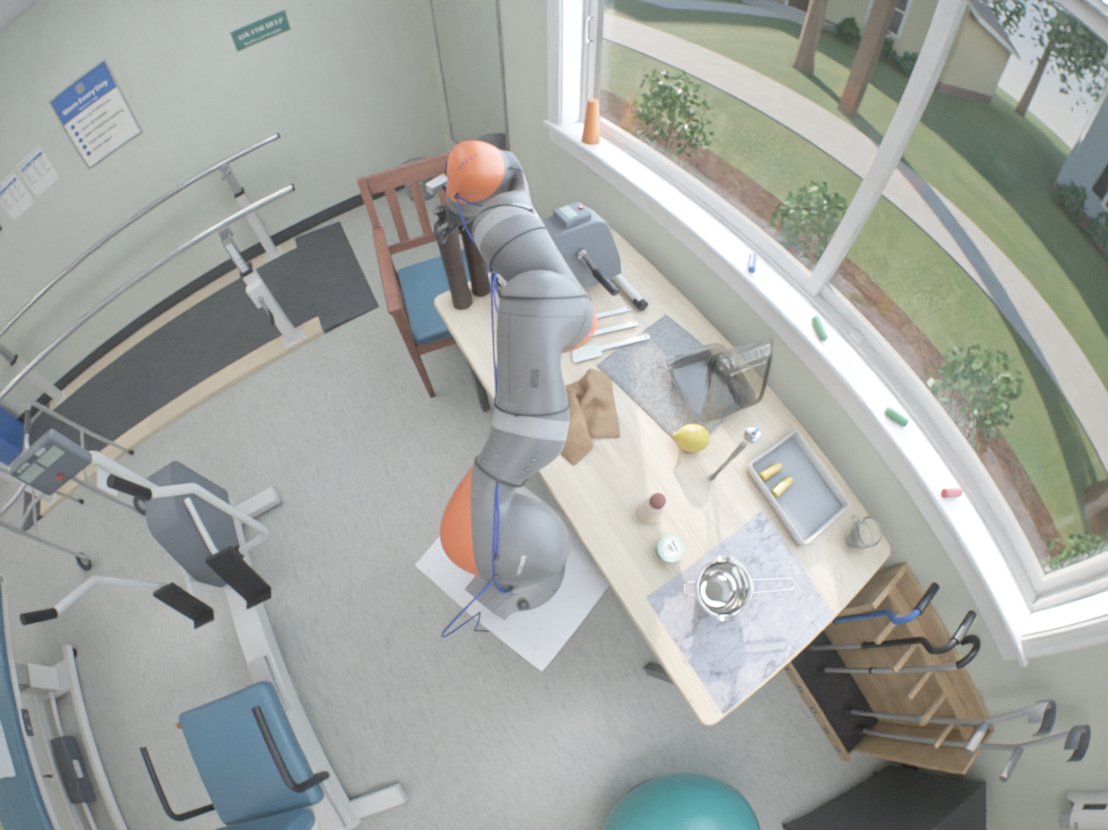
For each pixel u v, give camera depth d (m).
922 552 0.916
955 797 0.636
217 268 2.616
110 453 1.972
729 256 1.181
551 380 0.704
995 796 0.582
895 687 1.111
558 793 1.282
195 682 1.436
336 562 1.739
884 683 1.170
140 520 1.811
